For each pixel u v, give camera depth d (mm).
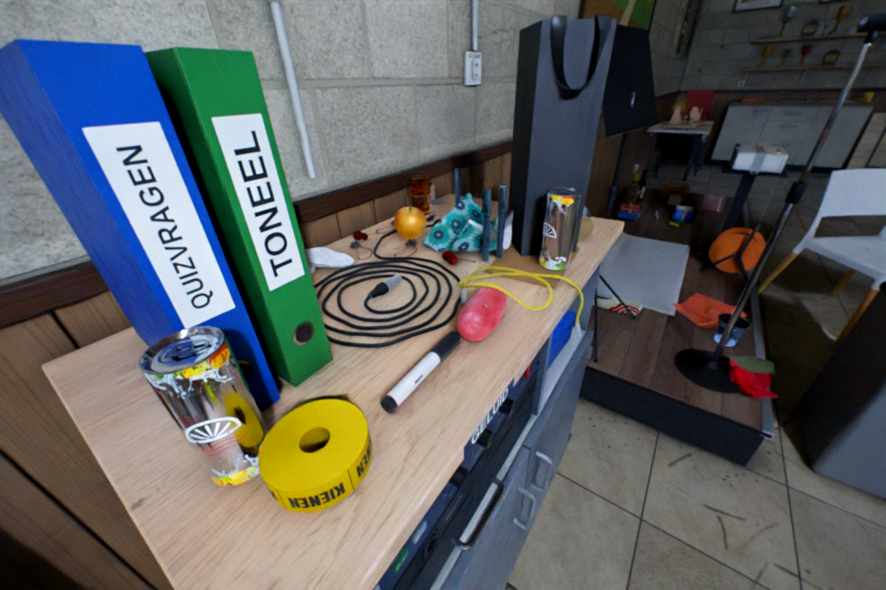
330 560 248
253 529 267
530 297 544
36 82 192
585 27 488
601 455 1328
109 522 564
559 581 997
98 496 542
